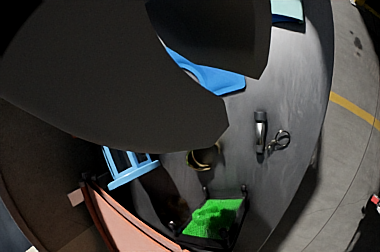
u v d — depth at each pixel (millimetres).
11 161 147
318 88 143
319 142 688
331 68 118
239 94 203
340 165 653
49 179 327
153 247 285
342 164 643
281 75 163
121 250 493
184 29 51
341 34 301
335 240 799
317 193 792
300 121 177
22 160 196
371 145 478
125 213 335
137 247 346
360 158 555
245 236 302
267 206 252
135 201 459
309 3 72
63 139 357
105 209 356
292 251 1039
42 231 287
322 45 107
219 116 56
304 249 974
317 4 64
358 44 257
